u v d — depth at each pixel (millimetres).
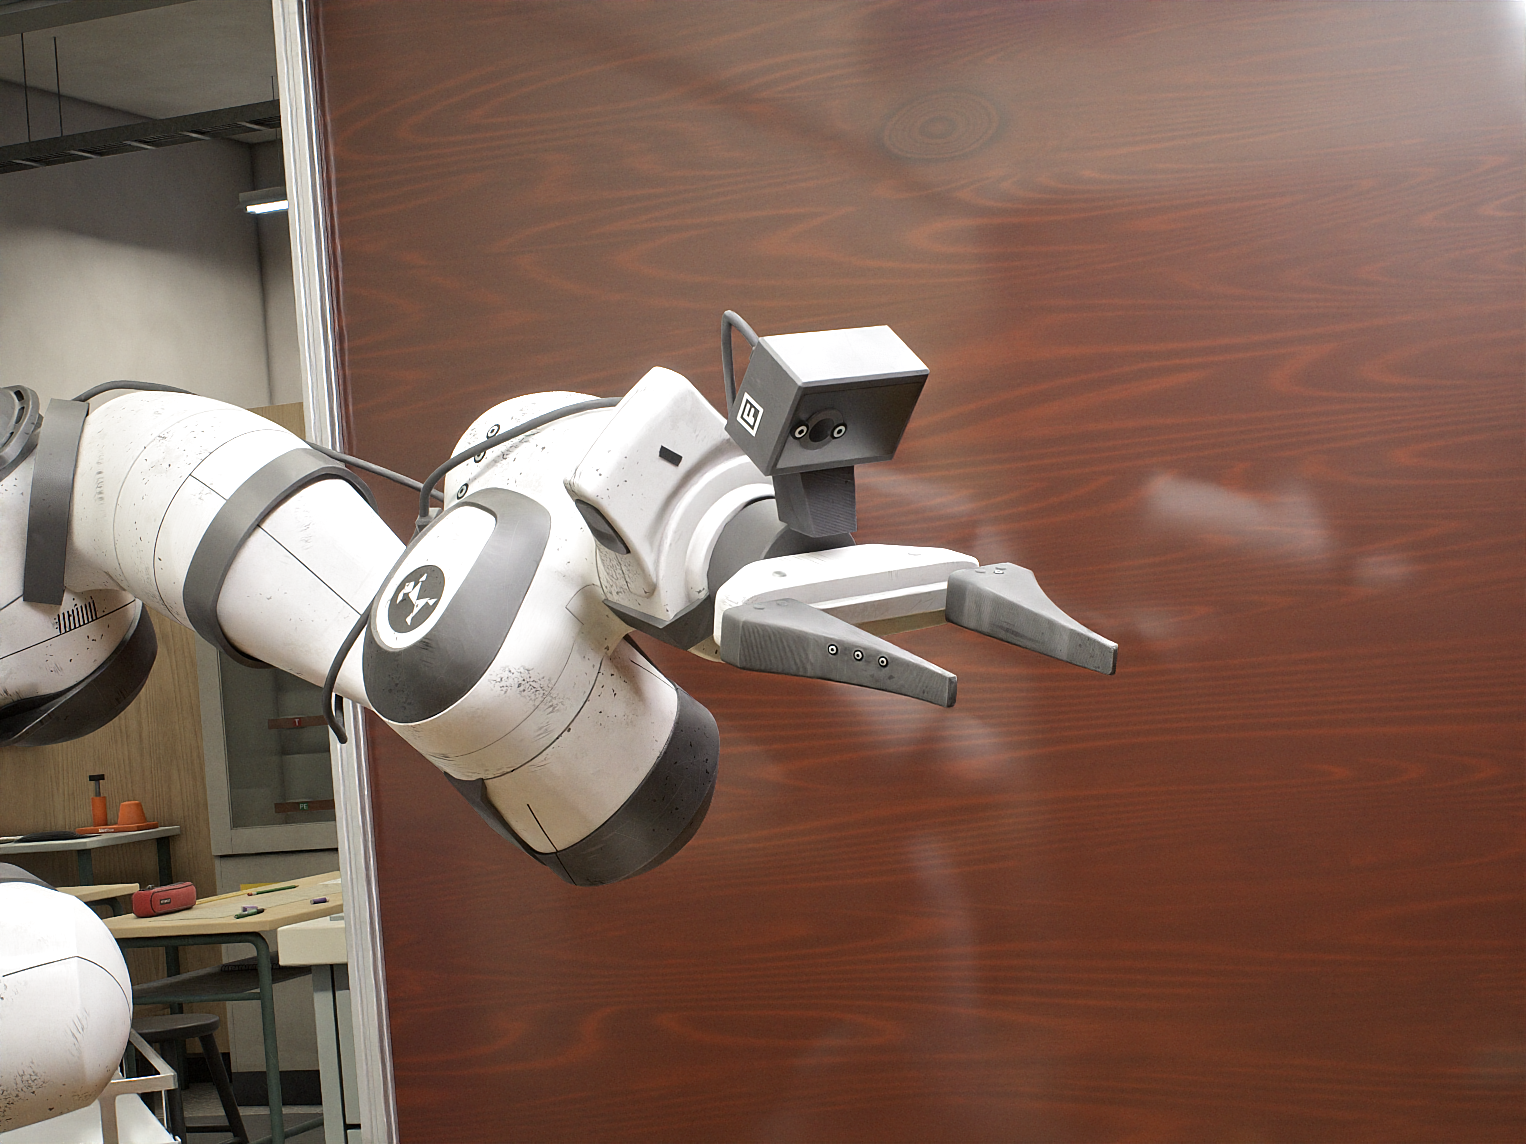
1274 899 1842
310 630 1375
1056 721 1890
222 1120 8039
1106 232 1878
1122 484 1875
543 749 1215
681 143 1976
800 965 1949
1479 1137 1800
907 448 1923
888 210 1927
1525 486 1790
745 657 1075
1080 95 1883
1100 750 1880
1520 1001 1791
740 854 1963
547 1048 2011
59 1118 2642
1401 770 1816
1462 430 1803
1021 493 1897
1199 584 1858
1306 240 1835
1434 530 1809
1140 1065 1871
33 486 1431
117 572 1422
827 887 1942
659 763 1251
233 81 12297
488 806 1241
